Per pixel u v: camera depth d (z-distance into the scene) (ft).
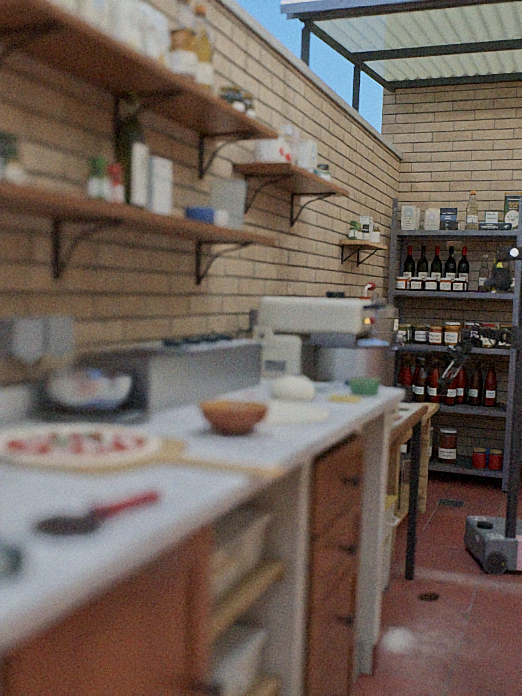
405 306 17.147
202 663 3.678
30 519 3.114
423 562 11.280
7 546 2.459
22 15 4.484
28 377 5.532
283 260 10.372
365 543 7.820
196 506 3.386
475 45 13.235
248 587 4.811
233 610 4.466
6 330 5.020
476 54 14.394
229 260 8.692
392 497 10.292
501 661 8.288
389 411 7.820
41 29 4.671
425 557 11.498
